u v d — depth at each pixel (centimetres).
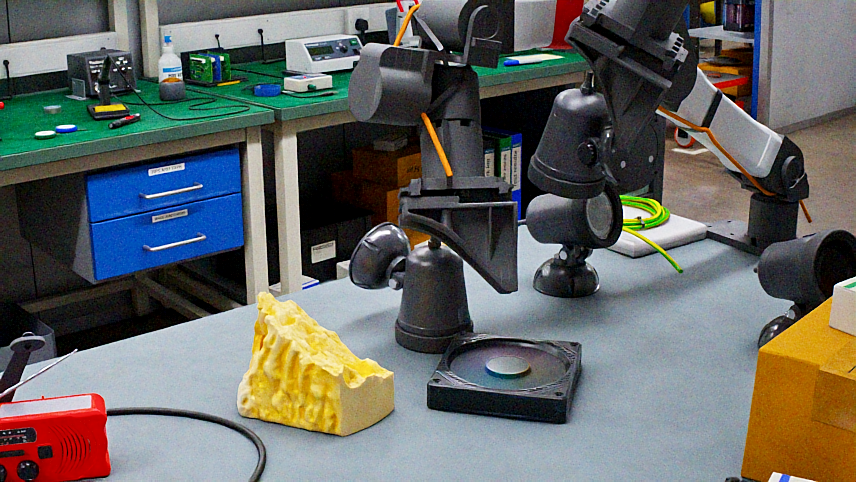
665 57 83.8
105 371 96.3
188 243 230.6
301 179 342.8
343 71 288.7
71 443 75.8
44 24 281.3
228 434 83.4
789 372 67.0
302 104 241.8
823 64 543.6
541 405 82.2
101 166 218.2
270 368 84.2
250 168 239.8
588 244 106.5
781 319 92.2
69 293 295.6
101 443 76.3
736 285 109.7
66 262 237.2
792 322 90.5
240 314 109.4
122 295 311.9
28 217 254.7
